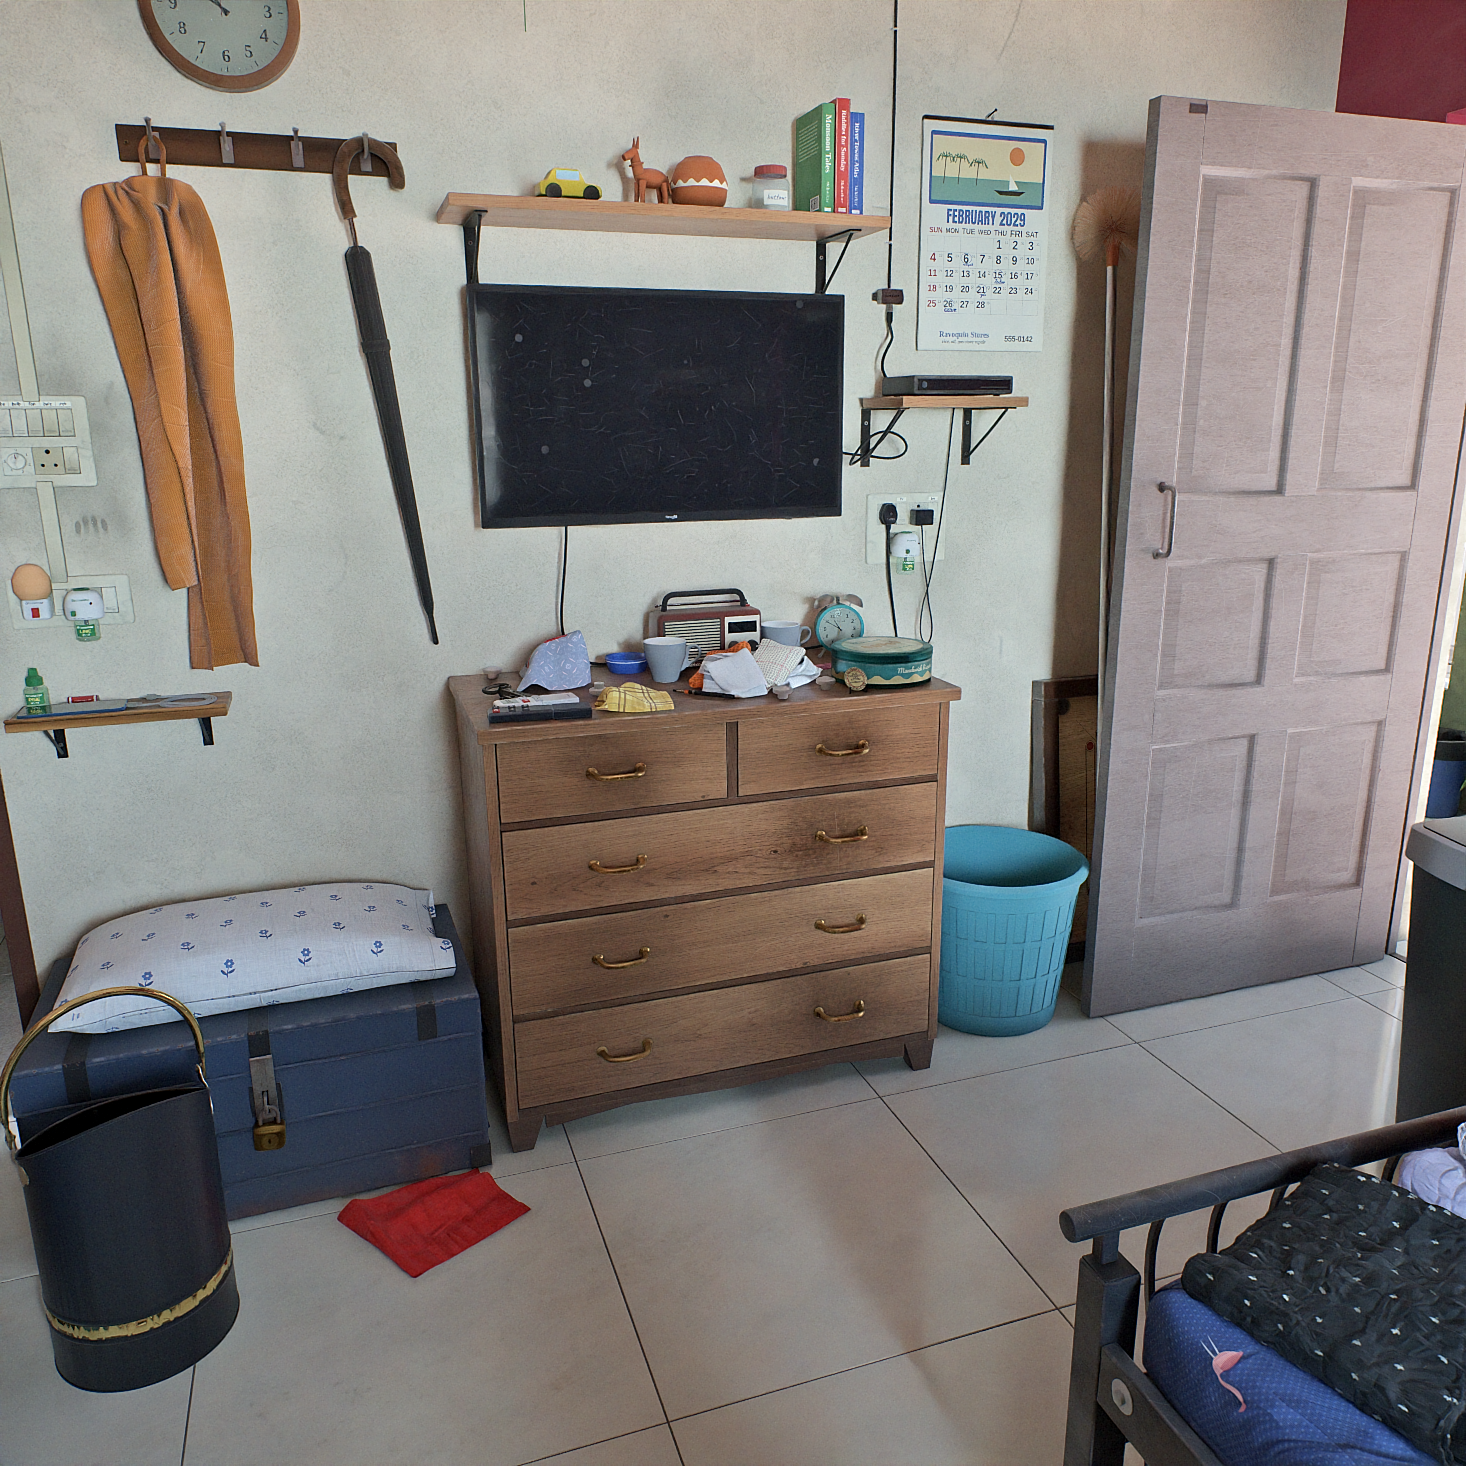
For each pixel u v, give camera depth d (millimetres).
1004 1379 1608
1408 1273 1063
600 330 2152
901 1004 2309
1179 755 2474
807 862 2160
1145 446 2253
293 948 1937
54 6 1835
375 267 2075
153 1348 1598
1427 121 2290
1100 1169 2056
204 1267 1640
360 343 2096
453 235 2104
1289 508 2405
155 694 2104
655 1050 2149
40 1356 1659
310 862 2289
